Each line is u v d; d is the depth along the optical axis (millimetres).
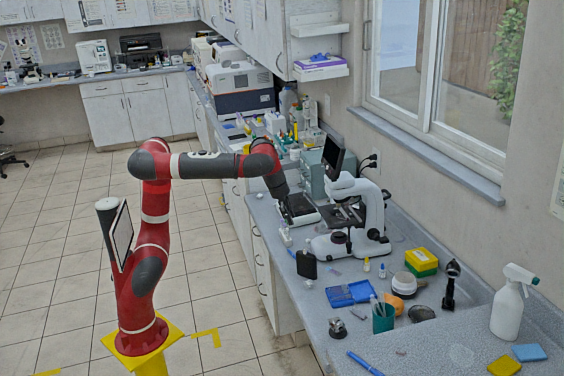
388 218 2218
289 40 2349
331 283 1817
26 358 2636
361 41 2290
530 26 1226
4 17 4868
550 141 1234
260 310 2848
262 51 2796
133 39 5264
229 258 3370
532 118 1281
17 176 5076
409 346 1353
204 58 4011
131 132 5455
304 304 1719
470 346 1337
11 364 2601
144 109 5387
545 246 1321
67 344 2716
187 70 5073
